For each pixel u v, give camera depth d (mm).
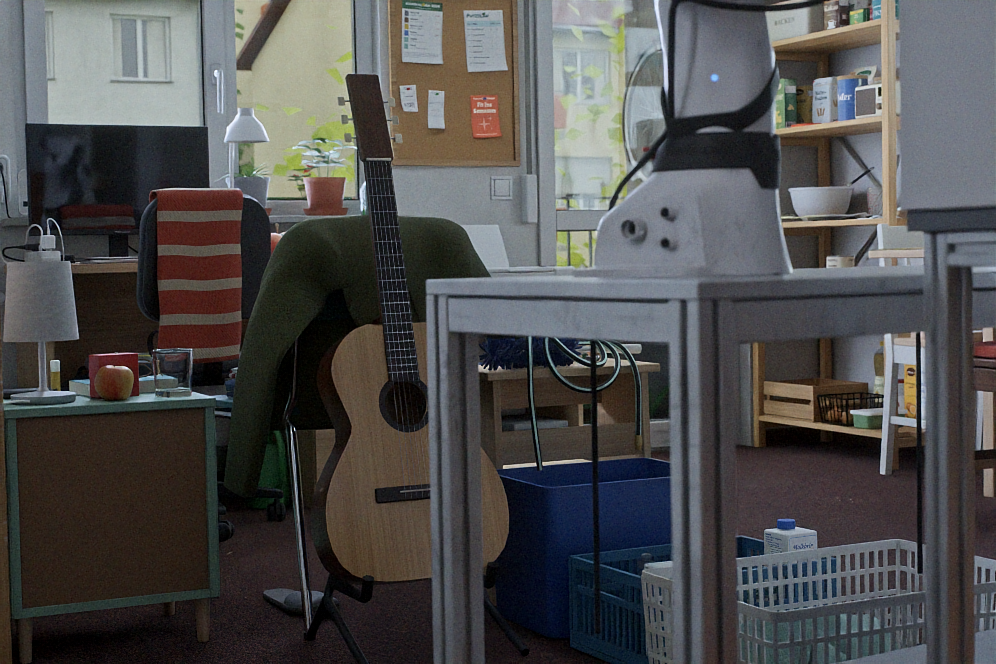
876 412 5594
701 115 1600
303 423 3292
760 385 6144
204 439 3182
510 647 3112
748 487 5130
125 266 4538
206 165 4967
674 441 1393
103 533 3103
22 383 4834
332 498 3002
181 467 3164
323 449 4823
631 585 2885
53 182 4772
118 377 3123
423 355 3142
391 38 5493
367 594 2970
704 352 1366
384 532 3029
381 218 3162
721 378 1378
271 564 3997
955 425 1401
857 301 1468
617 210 1668
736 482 5244
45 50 5065
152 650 3142
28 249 4622
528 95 5709
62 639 3248
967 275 1400
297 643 3177
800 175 6255
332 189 5289
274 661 3039
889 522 4433
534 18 5812
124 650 3147
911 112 1399
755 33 1598
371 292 3241
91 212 4822
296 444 3251
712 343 1380
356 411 3059
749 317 1395
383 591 3652
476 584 1718
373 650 3109
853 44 5957
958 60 1342
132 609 3514
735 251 1595
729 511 1386
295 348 3222
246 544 4282
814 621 2366
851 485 5131
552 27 5822
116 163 4849
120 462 3113
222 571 3920
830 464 5633
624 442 3593
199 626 3203
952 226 1366
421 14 5544
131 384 3144
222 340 4317
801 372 6289
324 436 4823
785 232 6174
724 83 1598
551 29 5820
